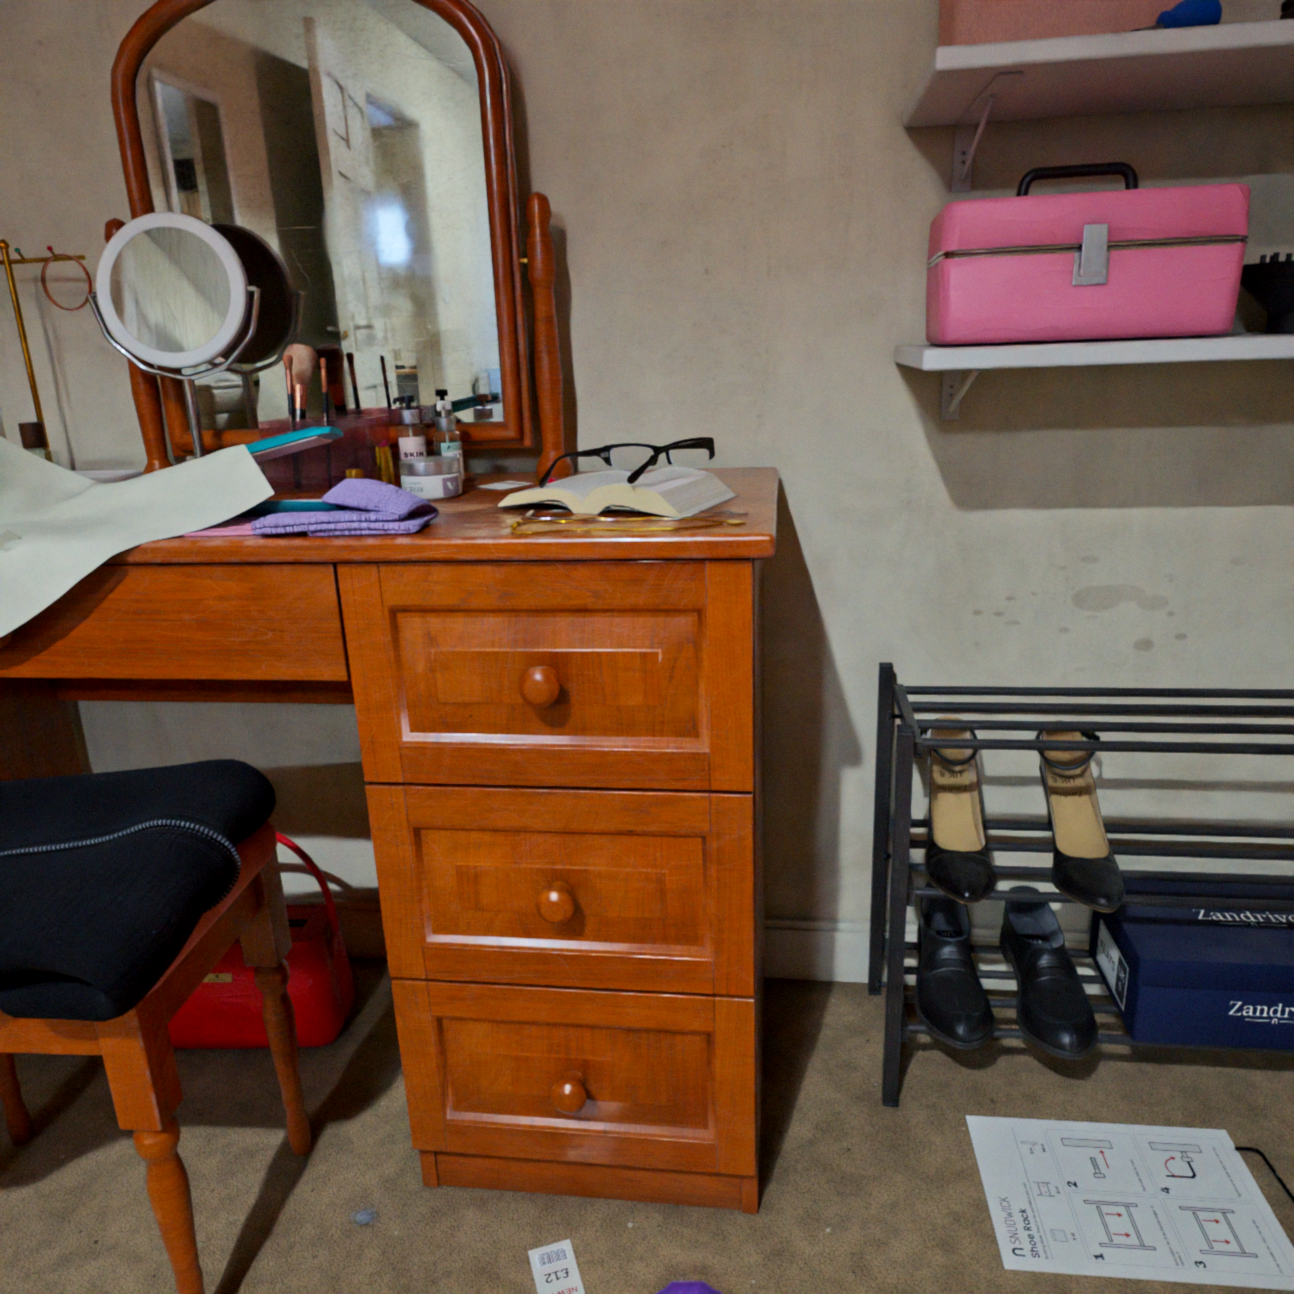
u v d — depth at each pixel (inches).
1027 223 37.99
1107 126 44.16
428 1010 41.21
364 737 37.82
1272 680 50.30
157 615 37.49
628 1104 41.36
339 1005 54.75
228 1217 43.92
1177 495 48.31
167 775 39.08
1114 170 39.94
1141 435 47.74
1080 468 48.55
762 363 49.12
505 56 46.63
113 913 30.84
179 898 32.42
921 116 42.78
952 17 39.71
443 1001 40.98
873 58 44.61
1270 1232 41.17
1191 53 34.28
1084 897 44.09
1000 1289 39.24
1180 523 48.68
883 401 48.88
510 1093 41.97
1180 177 44.36
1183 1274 39.52
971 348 37.85
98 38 48.86
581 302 49.44
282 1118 49.48
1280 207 44.17
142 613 37.55
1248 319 45.65
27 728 56.29
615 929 39.08
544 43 46.24
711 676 35.20
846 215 46.65
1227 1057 51.00
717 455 50.75
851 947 57.42
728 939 38.27
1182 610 49.89
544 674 34.71
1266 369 46.16
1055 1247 40.89
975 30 39.16
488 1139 42.82
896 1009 46.99
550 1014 40.45
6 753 54.77
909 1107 48.57
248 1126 49.05
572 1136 42.15
